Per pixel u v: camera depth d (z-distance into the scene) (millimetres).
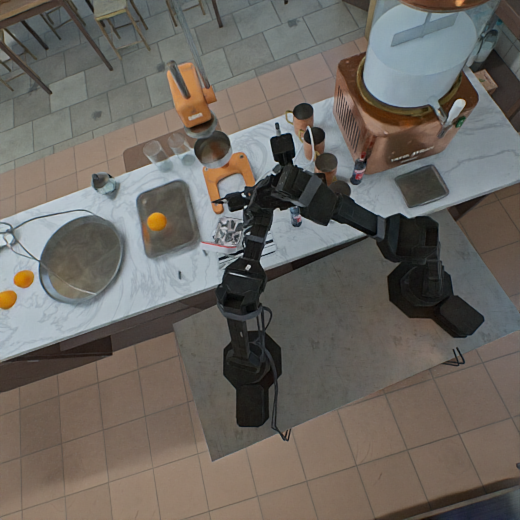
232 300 609
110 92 2629
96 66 2757
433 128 832
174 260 1029
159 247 1049
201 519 1580
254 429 883
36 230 1156
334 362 904
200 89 694
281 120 1137
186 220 1065
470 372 1595
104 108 2582
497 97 1774
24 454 1816
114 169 2366
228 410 909
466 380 1587
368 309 935
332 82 2299
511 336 1616
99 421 1808
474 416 1534
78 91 2694
